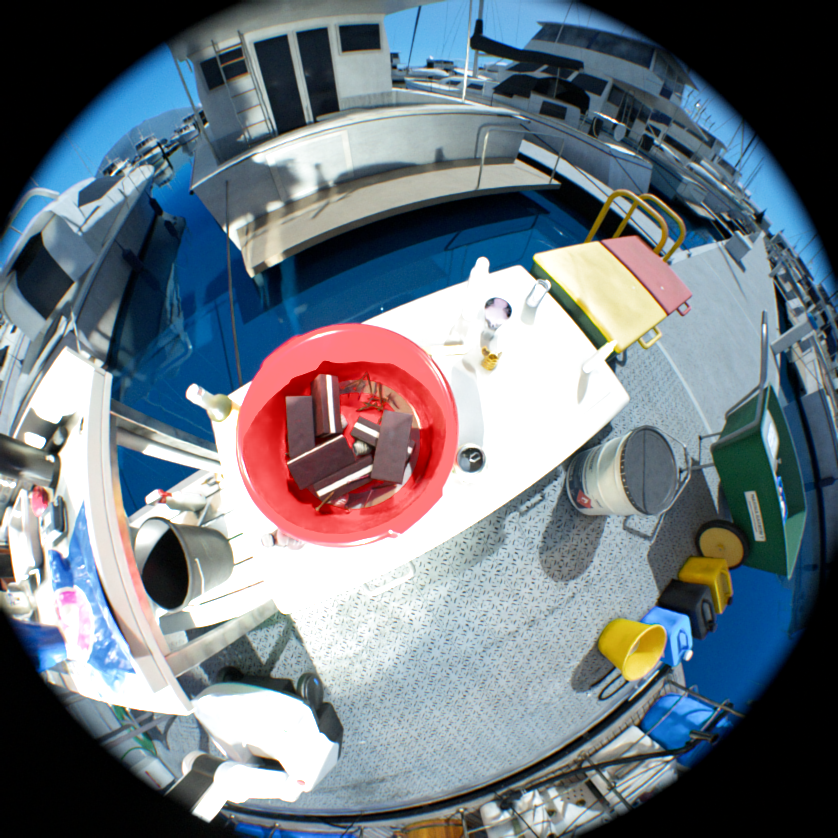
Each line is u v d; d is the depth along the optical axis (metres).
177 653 0.212
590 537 0.993
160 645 0.195
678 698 0.447
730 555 0.639
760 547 0.455
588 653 0.793
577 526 1.014
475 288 0.516
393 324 0.634
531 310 0.648
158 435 0.461
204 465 0.655
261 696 0.548
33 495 0.171
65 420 0.262
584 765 0.428
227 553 0.687
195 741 0.486
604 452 0.858
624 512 0.758
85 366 0.246
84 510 0.205
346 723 0.708
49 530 0.165
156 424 0.455
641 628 0.642
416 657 0.851
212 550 0.615
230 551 0.710
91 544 0.177
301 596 0.439
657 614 0.752
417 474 0.511
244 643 0.837
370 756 0.621
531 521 1.034
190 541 0.539
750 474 0.548
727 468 0.694
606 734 0.539
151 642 0.171
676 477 0.675
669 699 0.490
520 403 0.562
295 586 0.446
